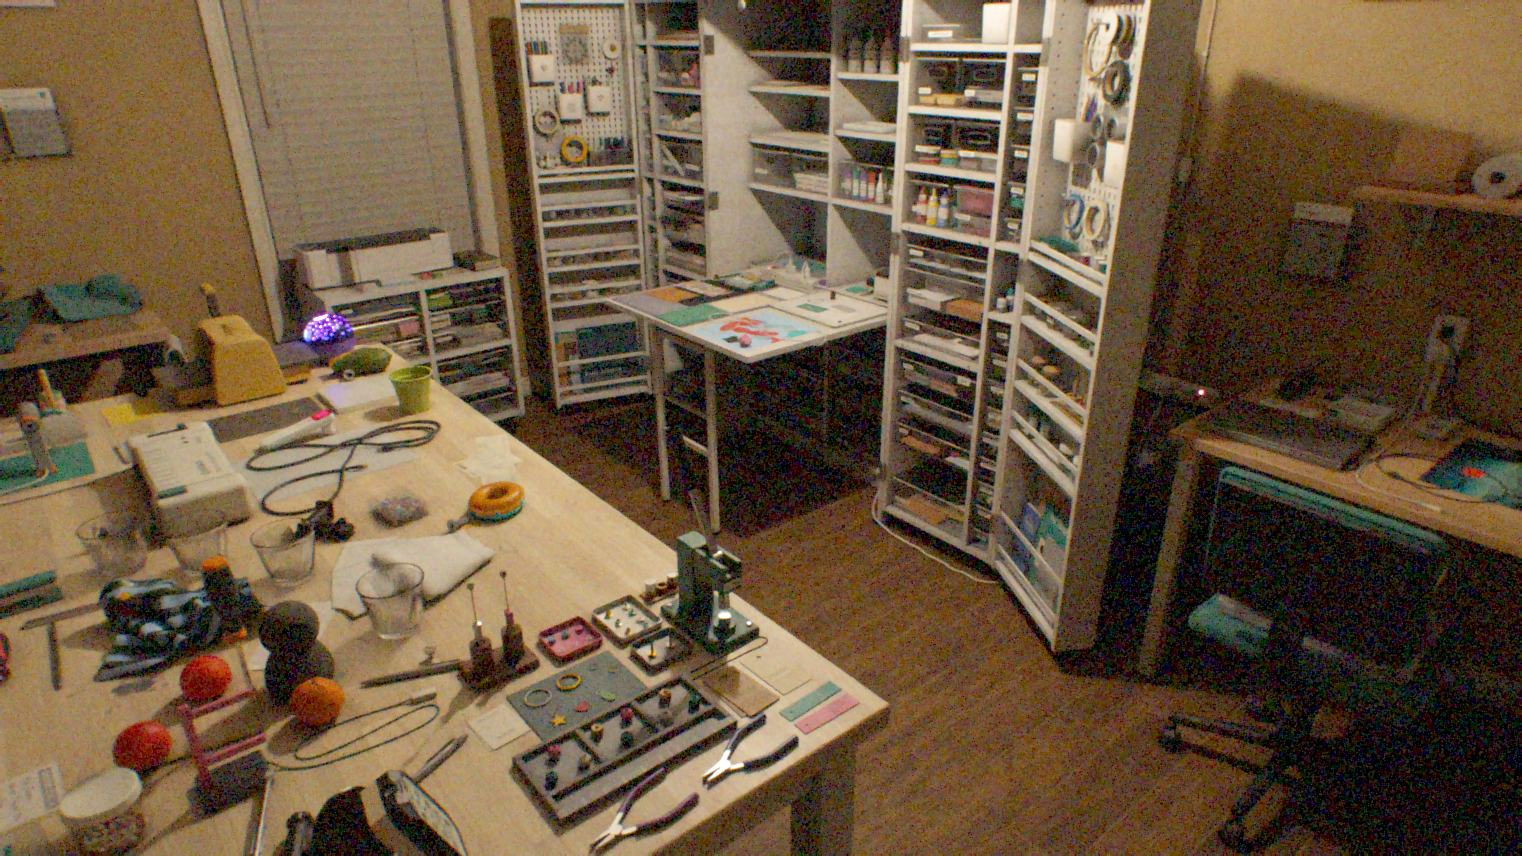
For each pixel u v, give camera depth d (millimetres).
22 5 2958
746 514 3449
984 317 2743
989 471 2938
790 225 3957
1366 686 1842
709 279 3641
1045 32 2350
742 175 3711
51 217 3185
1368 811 2006
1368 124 2342
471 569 1427
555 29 3727
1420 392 2289
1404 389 2436
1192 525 2692
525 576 1430
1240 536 1864
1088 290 2241
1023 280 2585
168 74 3271
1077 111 2411
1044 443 2541
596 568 1450
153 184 3342
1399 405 2344
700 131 3636
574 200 4029
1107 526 2427
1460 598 2462
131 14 3154
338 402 2065
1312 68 2406
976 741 2350
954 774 2247
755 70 3594
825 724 1123
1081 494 2372
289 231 3718
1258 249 2629
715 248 3738
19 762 1073
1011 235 2636
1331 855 2022
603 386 4366
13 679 1210
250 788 1021
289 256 3749
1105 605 2896
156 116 3286
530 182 3901
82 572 1448
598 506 1637
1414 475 2061
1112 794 2186
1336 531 1707
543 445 4028
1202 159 2684
